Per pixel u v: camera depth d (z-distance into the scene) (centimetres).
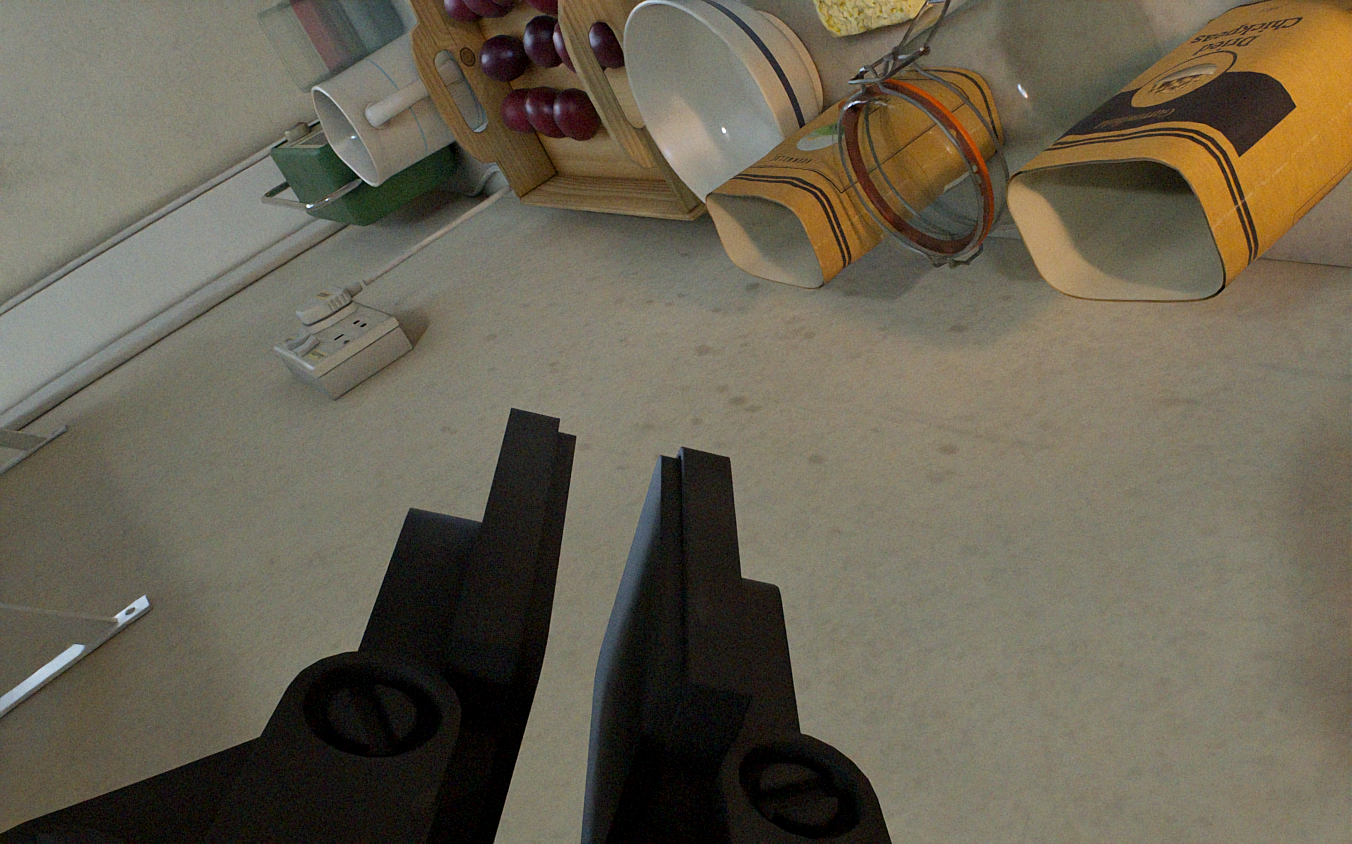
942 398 64.8
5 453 146.7
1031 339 65.9
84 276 257.1
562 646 60.7
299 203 142.4
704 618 10.1
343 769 8.0
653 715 9.6
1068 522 52.1
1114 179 54.0
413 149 124.1
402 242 148.4
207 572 88.3
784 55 78.0
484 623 9.3
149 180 263.4
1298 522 46.3
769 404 72.7
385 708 8.7
